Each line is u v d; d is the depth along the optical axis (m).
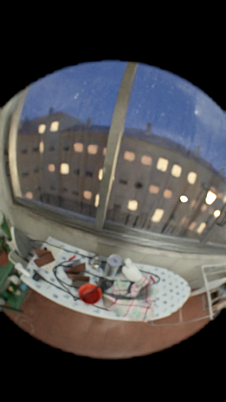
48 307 0.628
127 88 0.185
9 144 0.354
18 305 0.389
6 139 0.320
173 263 0.576
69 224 0.577
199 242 0.546
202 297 0.781
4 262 0.442
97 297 0.318
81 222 0.565
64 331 0.425
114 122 0.282
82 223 0.568
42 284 0.325
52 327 0.416
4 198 0.580
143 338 0.432
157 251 0.541
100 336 0.467
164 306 0.313
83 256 0.533
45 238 0.691
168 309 0.293
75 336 0.405
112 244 0.542
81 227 0.577
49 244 0.531
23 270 0.290
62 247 0.546
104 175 0.403
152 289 0.349
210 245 0.541
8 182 0.510
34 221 0.608
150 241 0.565
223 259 0.503
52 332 0.353
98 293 0.312
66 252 0.526
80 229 0.579
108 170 0.389
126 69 0.111
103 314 0.281
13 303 0.367
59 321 0.523
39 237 0.715
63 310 0.668
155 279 0.463
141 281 0.408
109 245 0.542
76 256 0.522
